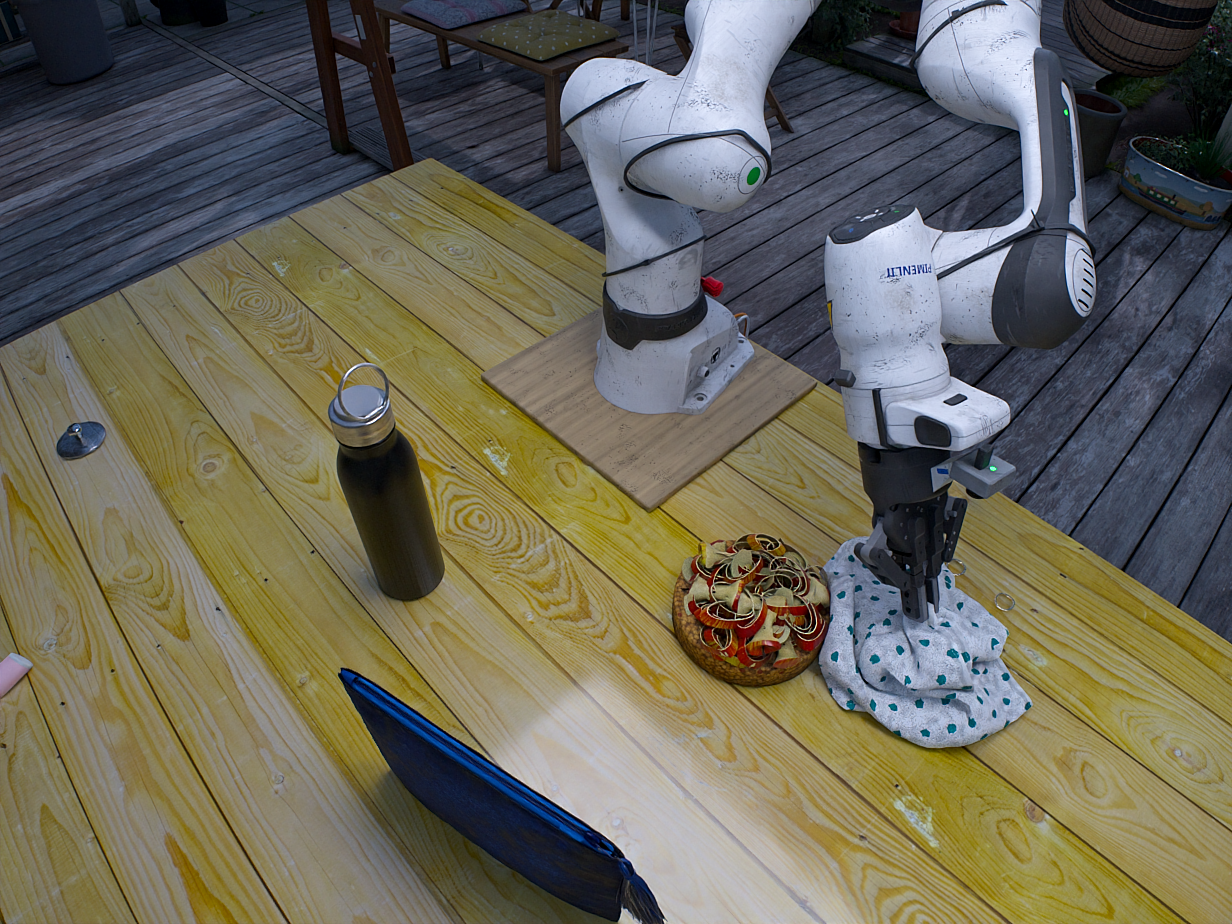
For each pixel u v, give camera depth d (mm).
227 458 949
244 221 3104
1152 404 2292
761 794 663
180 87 4248
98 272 2885
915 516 648
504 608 799
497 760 689
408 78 4148
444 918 596
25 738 692
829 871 616
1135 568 1872
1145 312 2629
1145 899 580
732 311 2616
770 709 718
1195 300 2686
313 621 789
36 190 3427
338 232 1313
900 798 656
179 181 3390
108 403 1024
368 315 1146
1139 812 632
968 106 650
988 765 672
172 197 3285
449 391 1027
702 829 644
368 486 674
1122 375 2387
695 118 698
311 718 715
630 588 814
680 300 880
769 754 688
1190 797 637
